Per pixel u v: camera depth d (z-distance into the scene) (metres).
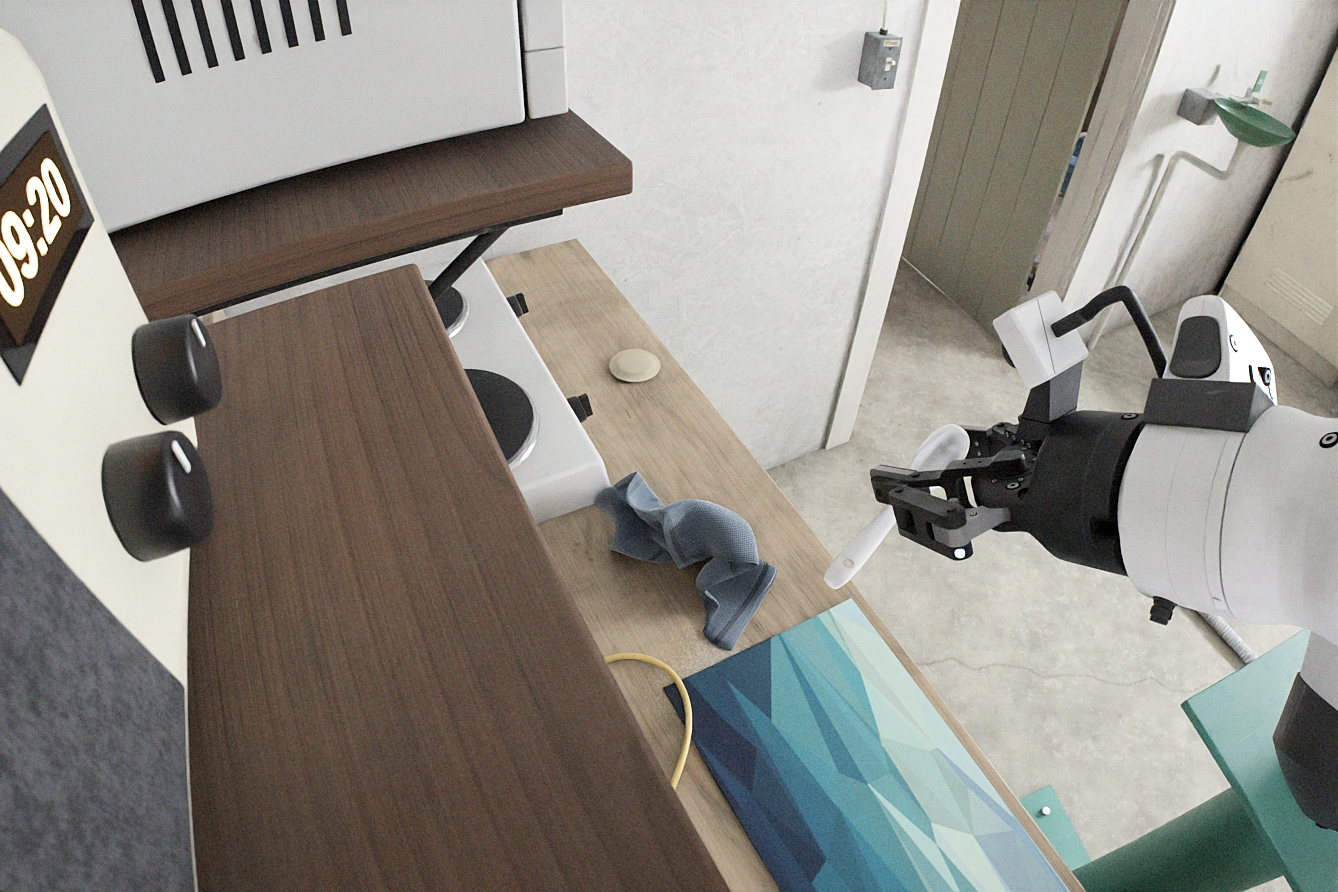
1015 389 2.342
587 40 1.011
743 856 0.547
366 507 0.212
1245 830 0.615
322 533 0.204
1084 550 0.291
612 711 0.170
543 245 1.234
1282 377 2.488
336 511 0.210
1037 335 0.302
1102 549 0.280
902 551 1.868
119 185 0.356
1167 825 0.781
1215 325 0.250
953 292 2.658
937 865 0.534
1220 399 0.230
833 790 0.583
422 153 0.459
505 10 0.402
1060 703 1.552
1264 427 0.215
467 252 0.479
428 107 0.423
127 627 0.122
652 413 0.907
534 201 0.437
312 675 0.172
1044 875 0.521
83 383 0.127
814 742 0.615
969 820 0.560
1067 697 1.562
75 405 0.122
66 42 0.290
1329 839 0.479
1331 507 0.180
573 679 0.176
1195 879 0.685
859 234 1.579
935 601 1.759
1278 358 2.582
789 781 0.590
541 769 0.159
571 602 0.192
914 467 0.439
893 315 2.607
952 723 0.628
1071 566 1.833
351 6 0.358
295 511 0.209
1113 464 0.272
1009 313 0.303
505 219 0.436
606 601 0.719
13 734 0.075
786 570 0.749
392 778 0.155
